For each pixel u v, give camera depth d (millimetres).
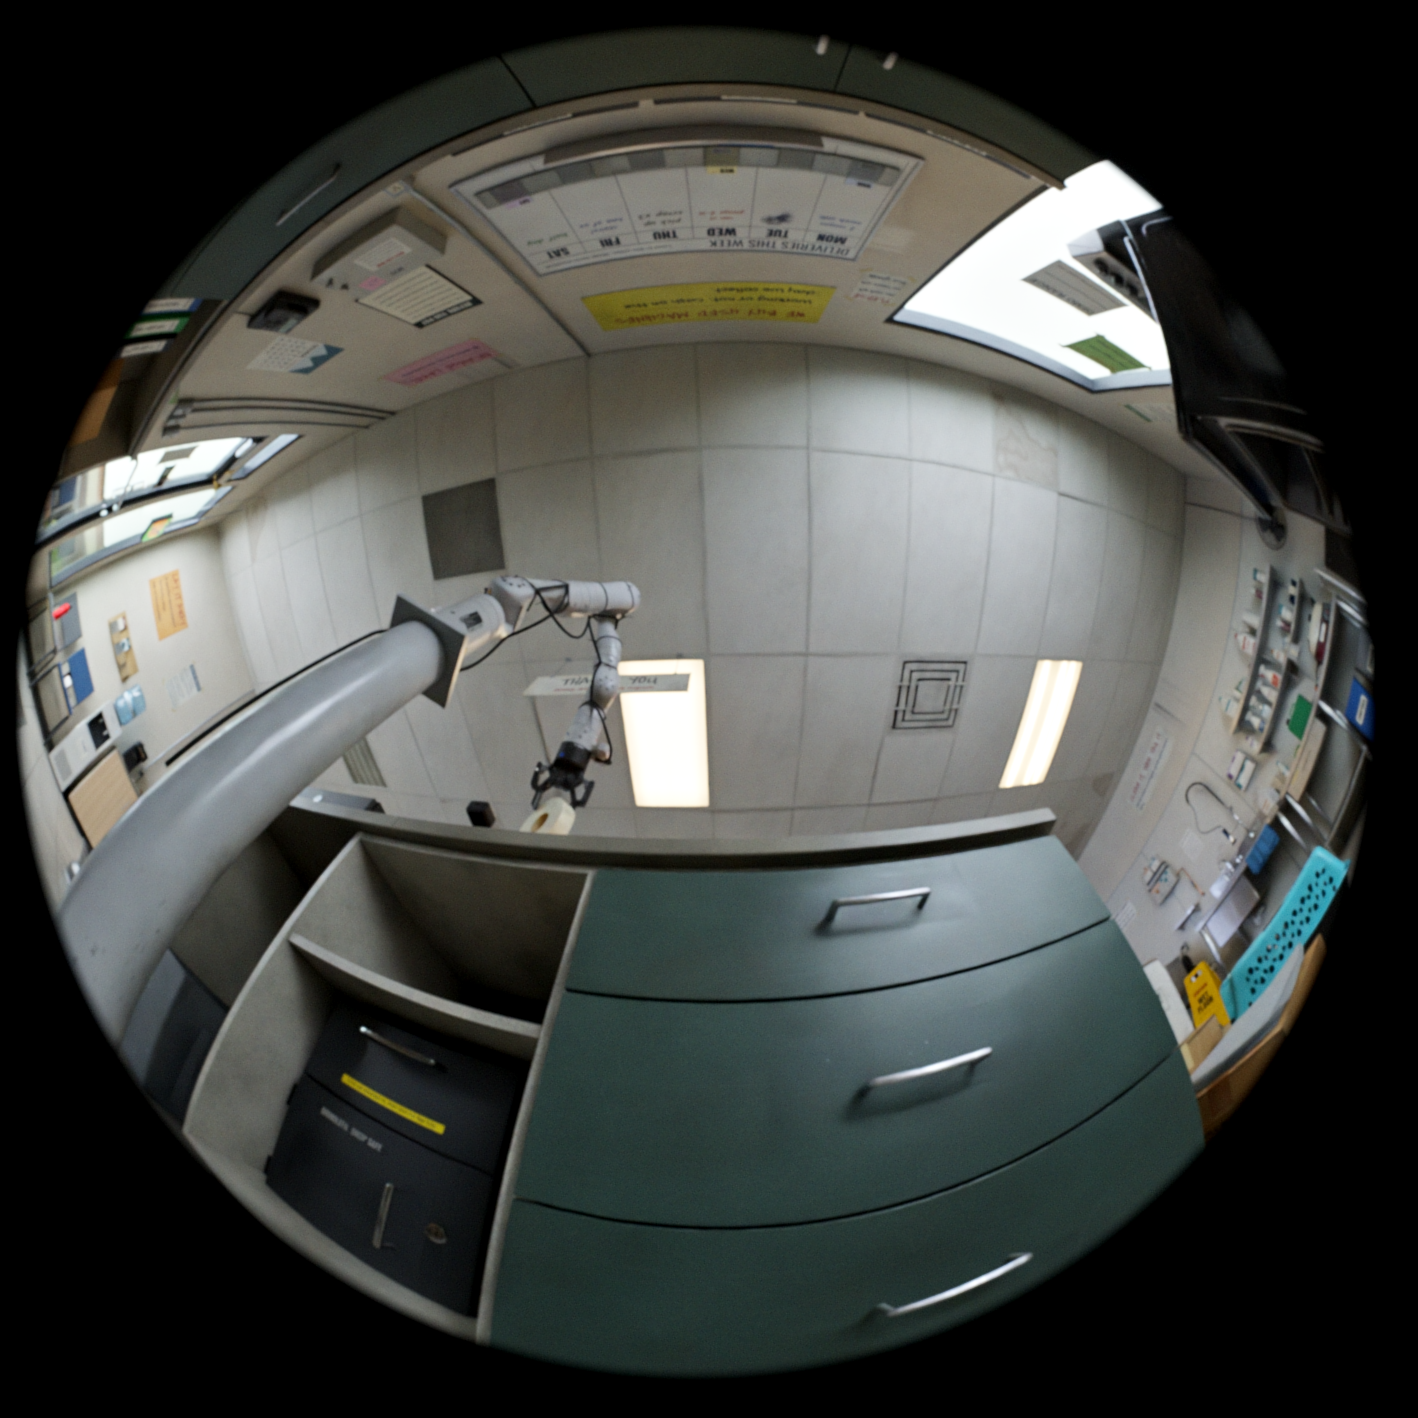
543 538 2234
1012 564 2113
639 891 530
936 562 2170
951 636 2365
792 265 921
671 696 2658
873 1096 253
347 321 690
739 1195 177
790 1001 371
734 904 504
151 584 1273
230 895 519
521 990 826
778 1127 240
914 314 1207
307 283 360
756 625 2420
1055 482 1821
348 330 750
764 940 450
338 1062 297
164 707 1582
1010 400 1636
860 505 2070
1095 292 423
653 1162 211
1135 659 2273
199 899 133
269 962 322
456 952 770
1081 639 2270
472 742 2894
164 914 86
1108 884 2747
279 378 762
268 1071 202
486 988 853
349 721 345
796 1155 210
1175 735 2078
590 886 558
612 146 283
